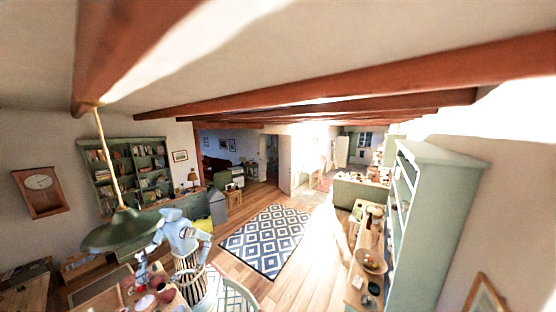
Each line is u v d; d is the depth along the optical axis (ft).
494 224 1.868
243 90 3.004
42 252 6.852
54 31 1.170
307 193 16.794
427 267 2.813
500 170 1.916
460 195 2.377
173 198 9.870
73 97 3.193
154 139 9.013
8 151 5.904
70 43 1.335
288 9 0.954
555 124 1.389
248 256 8.519
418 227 2.774
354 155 27.811
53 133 6.656
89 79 1.377
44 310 4.710
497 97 2.192
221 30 1.160
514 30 1.157
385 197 11.040
